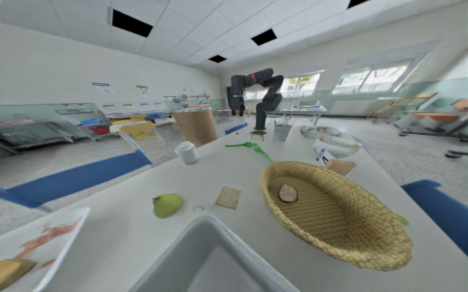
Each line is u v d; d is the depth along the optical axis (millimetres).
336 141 427
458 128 1337
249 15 1733
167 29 1942
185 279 132
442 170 921
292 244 177
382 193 257
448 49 1949
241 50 2919
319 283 139
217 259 164
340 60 2777
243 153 493
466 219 184
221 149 548
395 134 1757
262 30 2128
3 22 1591
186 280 134
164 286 106
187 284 138
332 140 436
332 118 3267
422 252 160
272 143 585
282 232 194
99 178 455
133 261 168
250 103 4576
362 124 2440
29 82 1886
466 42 1835
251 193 279
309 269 150
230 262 160
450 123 1661
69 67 2133
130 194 299
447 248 163
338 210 221
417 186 262
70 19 1608
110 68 2544
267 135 719
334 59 2829
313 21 1959
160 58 3116
